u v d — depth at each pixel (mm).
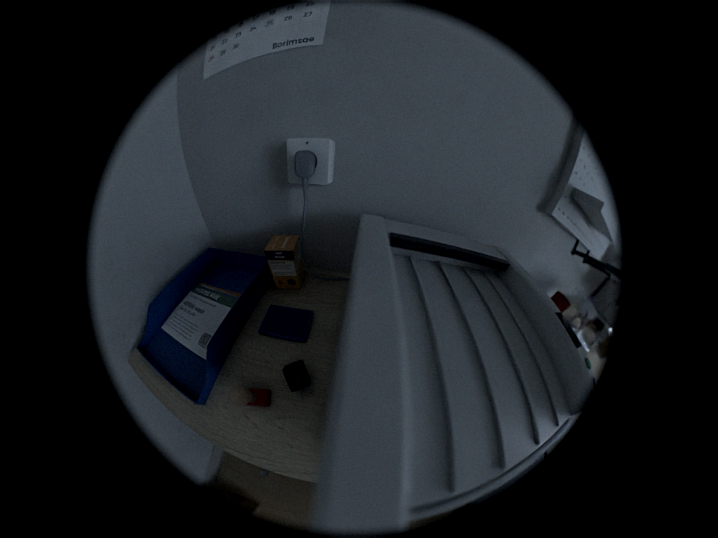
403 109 173
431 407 80
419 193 270
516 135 144
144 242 170
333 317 306
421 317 148
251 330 249
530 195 208
